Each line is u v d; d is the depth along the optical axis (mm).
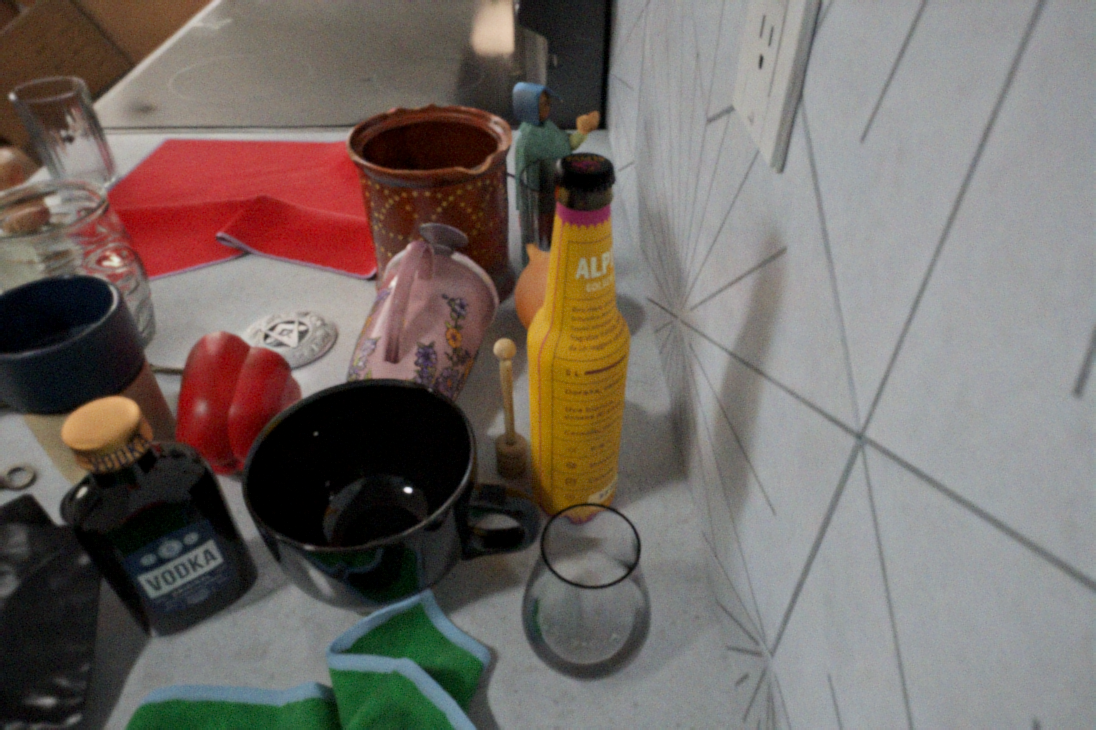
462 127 601
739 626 359
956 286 170
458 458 410
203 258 665
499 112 933
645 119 607
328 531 425
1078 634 134
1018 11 147
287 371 469
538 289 529
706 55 399
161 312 605
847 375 230
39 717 342
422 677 333
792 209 274
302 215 705
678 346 491
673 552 430
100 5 1323
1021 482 149
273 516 379
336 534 426
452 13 1265
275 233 692
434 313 480
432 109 601
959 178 168
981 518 165
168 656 379
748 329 333
